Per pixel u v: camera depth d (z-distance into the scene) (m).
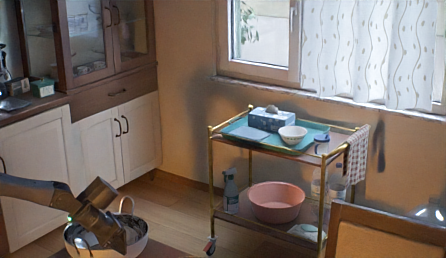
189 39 3.570
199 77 3.618
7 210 2.921
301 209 3.132
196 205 3.711
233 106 3.534
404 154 2.978
